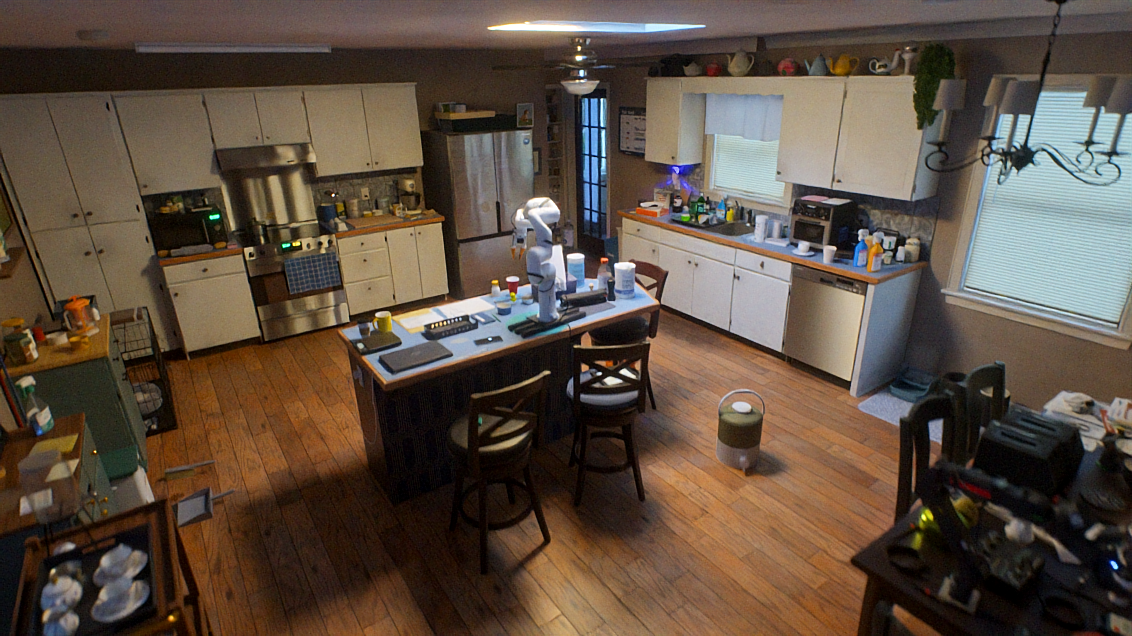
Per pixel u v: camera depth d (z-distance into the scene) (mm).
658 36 4636
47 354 3243
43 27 2734
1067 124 3584
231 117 5086
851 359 4394
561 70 7437
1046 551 1975
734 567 2957
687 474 3641
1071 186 3632
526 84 6890
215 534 3244
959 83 2269
